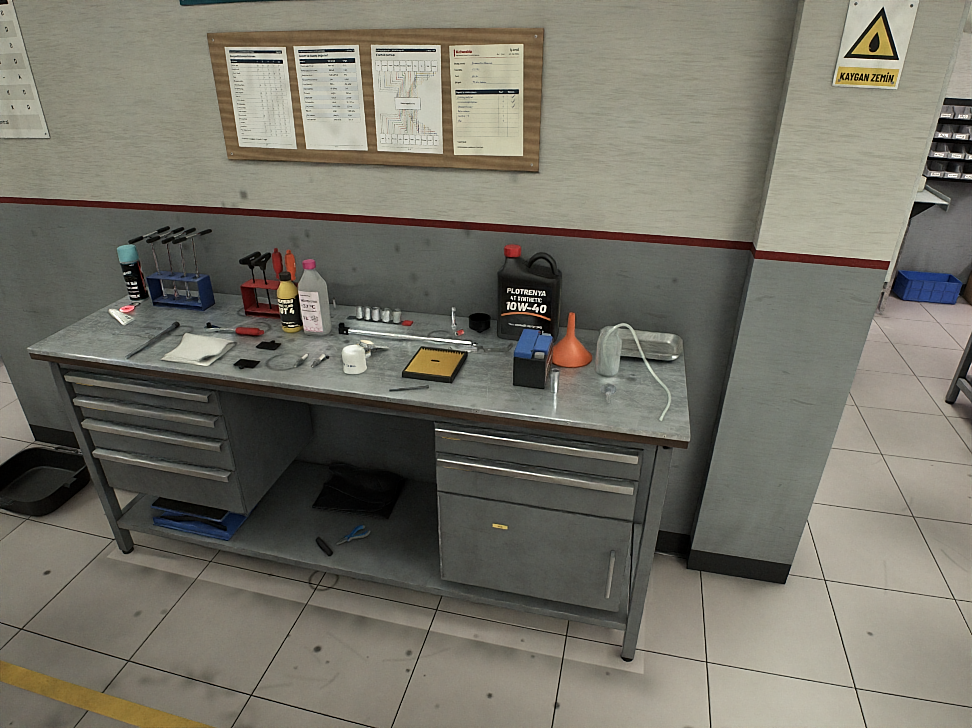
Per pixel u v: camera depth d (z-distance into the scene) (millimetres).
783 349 1817
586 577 1815
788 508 2066
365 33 1746
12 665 1910
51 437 2963
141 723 1756
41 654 1950
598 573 1796
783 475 2013
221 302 2221
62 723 1748
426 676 1908
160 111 2019
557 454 1638
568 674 1913
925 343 3957
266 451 2147
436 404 1619
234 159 2028
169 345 1917
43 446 2966
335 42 1777
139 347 1881
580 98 1701
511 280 1844
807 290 1721
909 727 1733
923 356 3795
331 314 2123
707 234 1790
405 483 2470
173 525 2232
